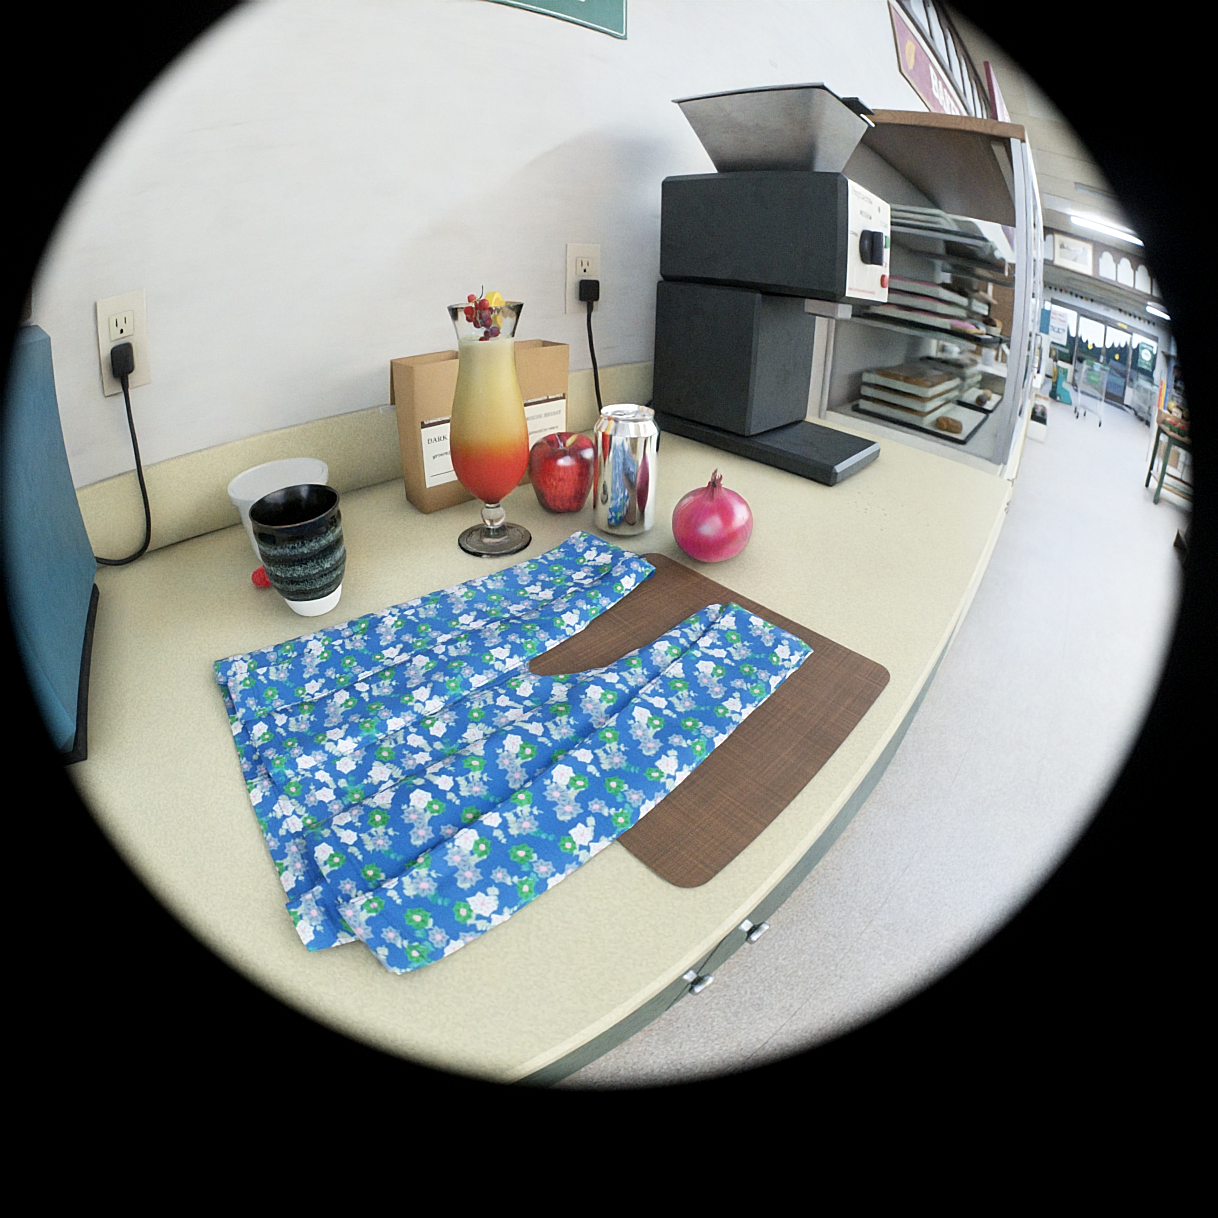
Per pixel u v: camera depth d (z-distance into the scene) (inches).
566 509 24.10
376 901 7.25
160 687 11.81
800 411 34.96
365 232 23.18
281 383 22.86
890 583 18.92
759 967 28.35
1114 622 62.04
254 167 17.92
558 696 13.44
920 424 55.32
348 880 7.67
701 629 15.95
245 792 9.41
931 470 31.01
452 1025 5.25
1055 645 60.83
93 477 16.70
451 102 23.12
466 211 26.42
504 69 24.09
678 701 13.23
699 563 20.64
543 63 25.40
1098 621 63.61
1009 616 70.19
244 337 20.80
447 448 23.76
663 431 36.32
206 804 8.66
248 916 6.30
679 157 35.04
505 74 24.28
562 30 25.04
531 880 8.42
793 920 32.37
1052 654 59.06
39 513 9.47
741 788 10.86
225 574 18.23
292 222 20.43
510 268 29.51
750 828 9.75
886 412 58.48
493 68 23.65
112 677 11.45
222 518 21.62
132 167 13.34
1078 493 122.20
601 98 28.98
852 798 22.79
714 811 10.30
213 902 6.24
